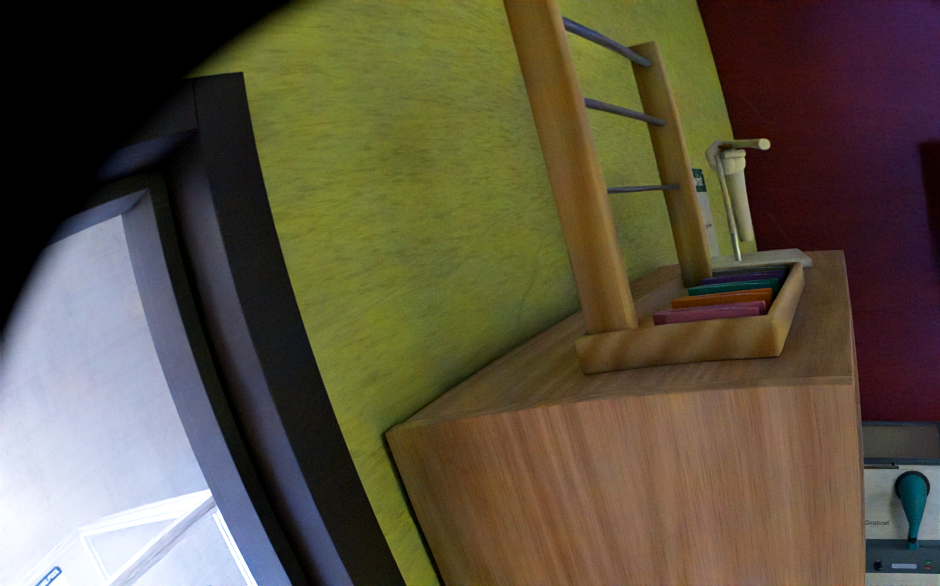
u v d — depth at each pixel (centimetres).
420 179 46.1
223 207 26.9
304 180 33.8
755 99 177.4
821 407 34.3
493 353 60.7
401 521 49.5
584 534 45.7
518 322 64.7
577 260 40.1
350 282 40.9
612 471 41.7
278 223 32.8
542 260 68.5
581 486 43.2
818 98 169.2
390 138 41.1
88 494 219.1
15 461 169.8
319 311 38.5
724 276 57.1
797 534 40.0
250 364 33.3
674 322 43.6
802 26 148.9
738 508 40.3
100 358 212.3
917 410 237.4
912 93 153.7
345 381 42.1
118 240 200.1
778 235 212.5
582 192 36.6
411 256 47.1
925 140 165.2
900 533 222.1
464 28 45.8
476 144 52.9
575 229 38.6
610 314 42.1
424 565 52.5
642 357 42.6
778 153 190.1
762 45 160.0
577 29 33.8
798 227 207.7
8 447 164.0
